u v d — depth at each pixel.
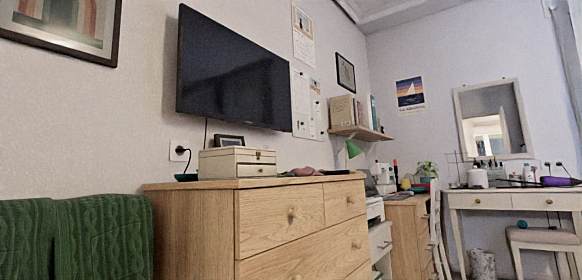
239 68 1.297
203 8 1.285
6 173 0.682
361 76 3.040
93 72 0.871
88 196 0.738
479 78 2.649
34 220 0.621
